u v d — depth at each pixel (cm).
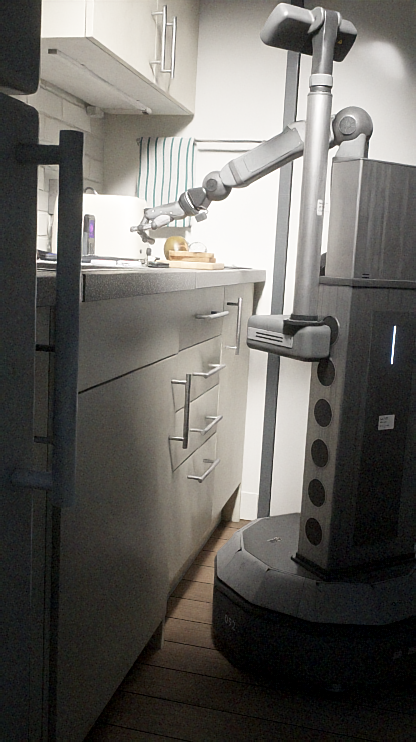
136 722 147.5
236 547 176.1
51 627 112.3
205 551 235.1
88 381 115.2
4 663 70.5
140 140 249.8
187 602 199.8
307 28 148.8
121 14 178.6
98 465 122.4
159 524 160.9
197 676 164.9
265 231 250.7
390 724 151.3
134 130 257.0
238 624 164.8
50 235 225.8
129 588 144.2
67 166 63.0
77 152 63.1
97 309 116.2
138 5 189.0
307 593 157.4
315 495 162.5
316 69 148.6
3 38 60.8
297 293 155.3
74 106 234.2
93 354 116.2
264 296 253.7
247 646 162.0
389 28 233.7
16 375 68.0
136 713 150.4
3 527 68.0
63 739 117.9
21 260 67.0
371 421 159.0
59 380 65.9
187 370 176.3
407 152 237.3
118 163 260.0
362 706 156.9
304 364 254.5
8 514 68.8
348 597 156.5
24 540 72.4
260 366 257.3
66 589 113.8
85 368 113.5
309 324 153.5
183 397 174.9
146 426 145.8
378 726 150.4
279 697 158.6
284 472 261.3
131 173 259.3
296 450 259.2
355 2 235.1
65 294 64.7
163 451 159.0
